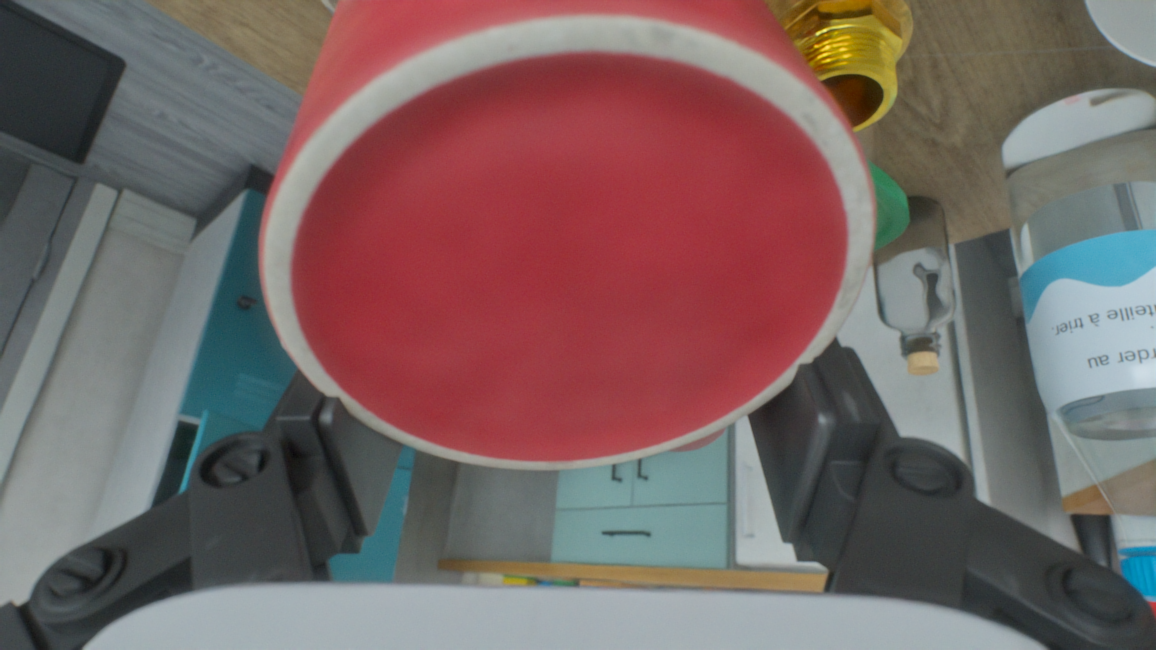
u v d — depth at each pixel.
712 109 0.068
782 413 0.109
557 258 0.083
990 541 0.082
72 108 1.512
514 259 0.083
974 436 1.258
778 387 0.105
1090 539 1.477
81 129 1.583
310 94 0.076
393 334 0.091
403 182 0.073
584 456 0.117
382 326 0.090
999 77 0.289
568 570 1.855
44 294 1.680
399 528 1.703
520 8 0.060
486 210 0.076
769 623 0.061
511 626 0.061
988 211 0.378
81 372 1.708
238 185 1.680
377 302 0.086
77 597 0.079
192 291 1.664
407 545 2.285
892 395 1.396
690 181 0.076
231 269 1.522
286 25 0.300
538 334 0.093
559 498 2.001
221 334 1.478
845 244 0.083
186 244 1.911
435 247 0.080
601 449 0.116
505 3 0.061
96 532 1.561
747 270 0.087
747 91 0.066
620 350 0.098
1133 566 0.241
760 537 1.504
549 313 0.090
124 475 1.544
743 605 0.063
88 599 0.079
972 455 1.251
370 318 0.089
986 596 0.078
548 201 0.076
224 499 0.084
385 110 0.064
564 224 0.079
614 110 0.068
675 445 0.116
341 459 0.099
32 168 1.720
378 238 0.078
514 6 0.060
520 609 0.063
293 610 0.064
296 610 0.064
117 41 1.311
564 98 0.066
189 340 1.515
